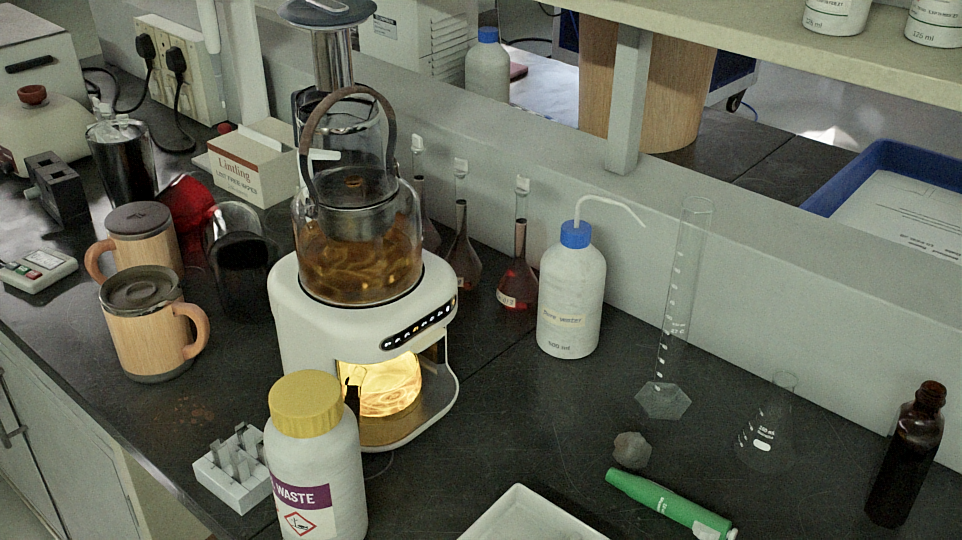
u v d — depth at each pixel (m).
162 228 1.043
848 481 0.847
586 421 0.914
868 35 0.695
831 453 0.878
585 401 0.940
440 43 1.450
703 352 1.011
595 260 0.942
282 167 1.280
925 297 0.835
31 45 1.457
